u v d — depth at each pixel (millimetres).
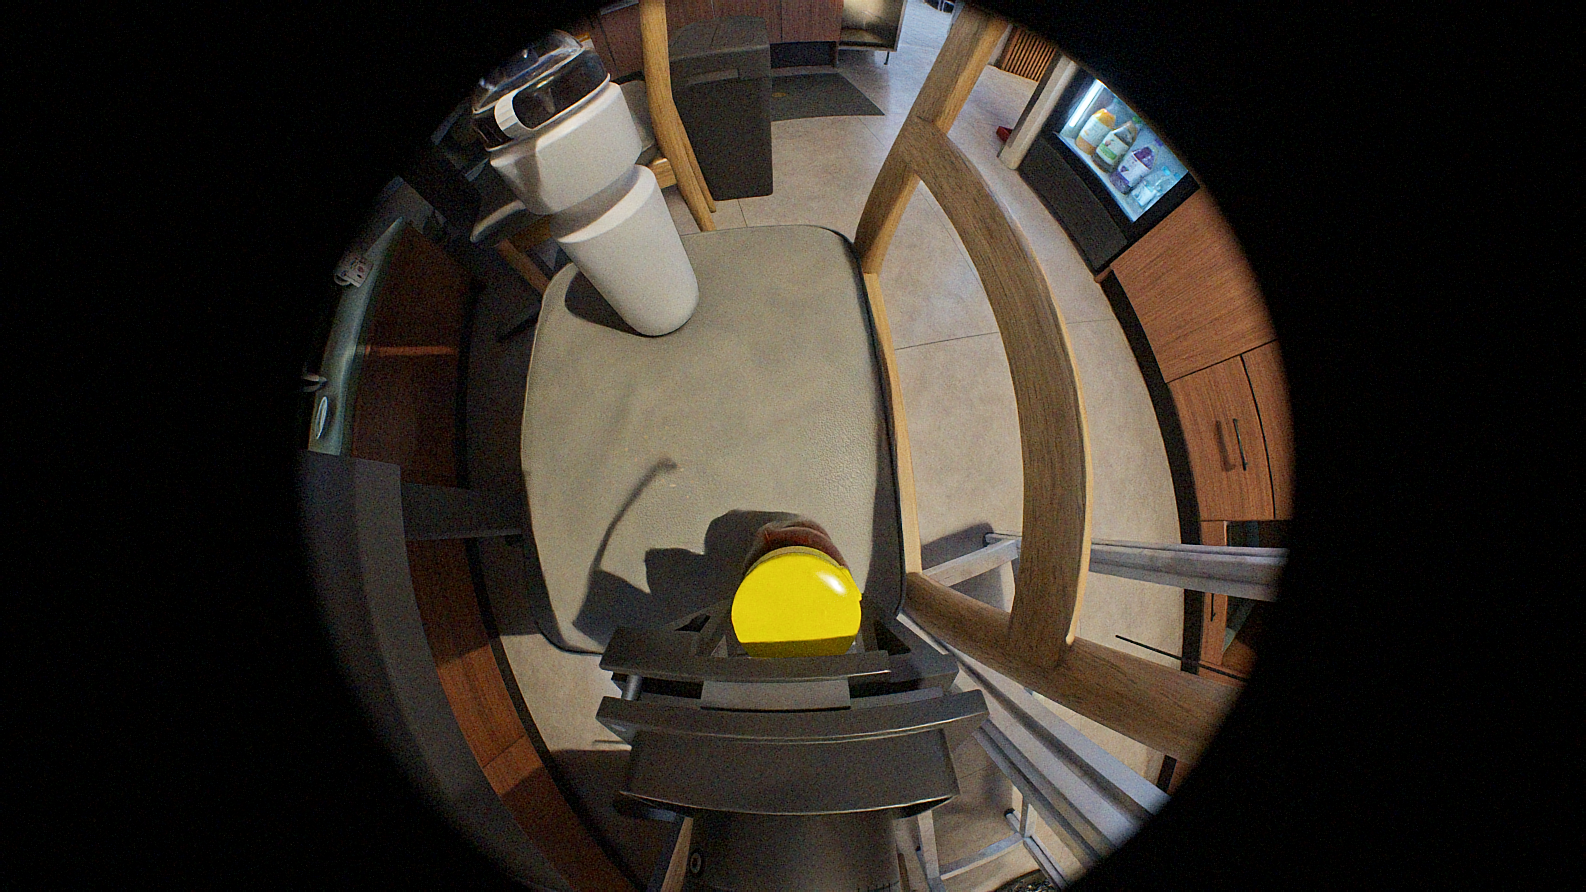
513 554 679
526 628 655
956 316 754
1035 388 133
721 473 247
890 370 303
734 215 793
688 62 346
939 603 203
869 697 76
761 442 249
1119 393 737
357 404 314
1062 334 115
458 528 308
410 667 62
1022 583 133
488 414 724
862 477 249
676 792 51
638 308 210
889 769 54
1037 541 129
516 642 649
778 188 808
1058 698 94
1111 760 81
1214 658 449
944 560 684
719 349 256
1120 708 64
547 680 638
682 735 64
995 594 673
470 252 812
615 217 132
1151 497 698
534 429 252
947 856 557
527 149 71
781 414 251
